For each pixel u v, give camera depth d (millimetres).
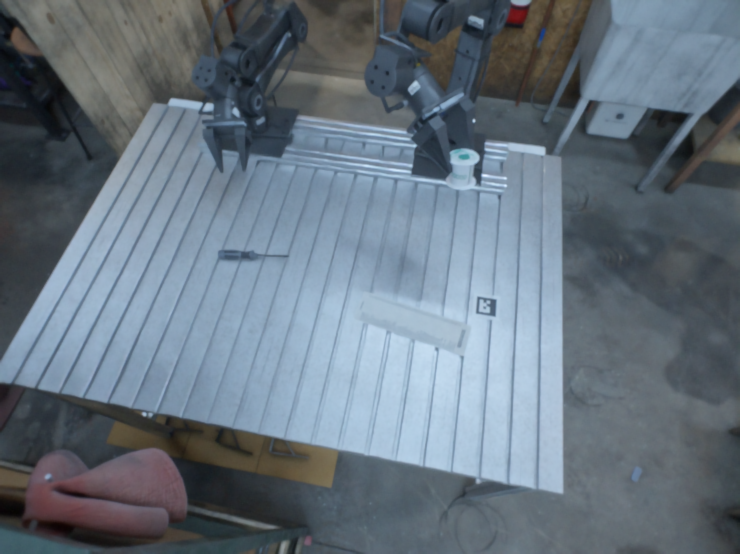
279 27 1150
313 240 1161
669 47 1644
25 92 2285
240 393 979
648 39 1633
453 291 1090
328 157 1238
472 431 939
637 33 1622
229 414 958
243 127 1059
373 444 928
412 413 957
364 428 943
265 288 1097
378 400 971
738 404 1834
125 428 1802
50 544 402
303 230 1175
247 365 1008
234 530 901
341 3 3113
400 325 1049
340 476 1719
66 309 1075
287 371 1001
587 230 2231
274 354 1019
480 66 981
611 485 1698
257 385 987
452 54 2477
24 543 403
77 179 2403
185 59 2416
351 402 969
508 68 2482
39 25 1578
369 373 998
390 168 1218
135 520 580
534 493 1687
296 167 1287
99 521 534
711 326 1991
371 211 1202
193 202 1220
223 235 1170
